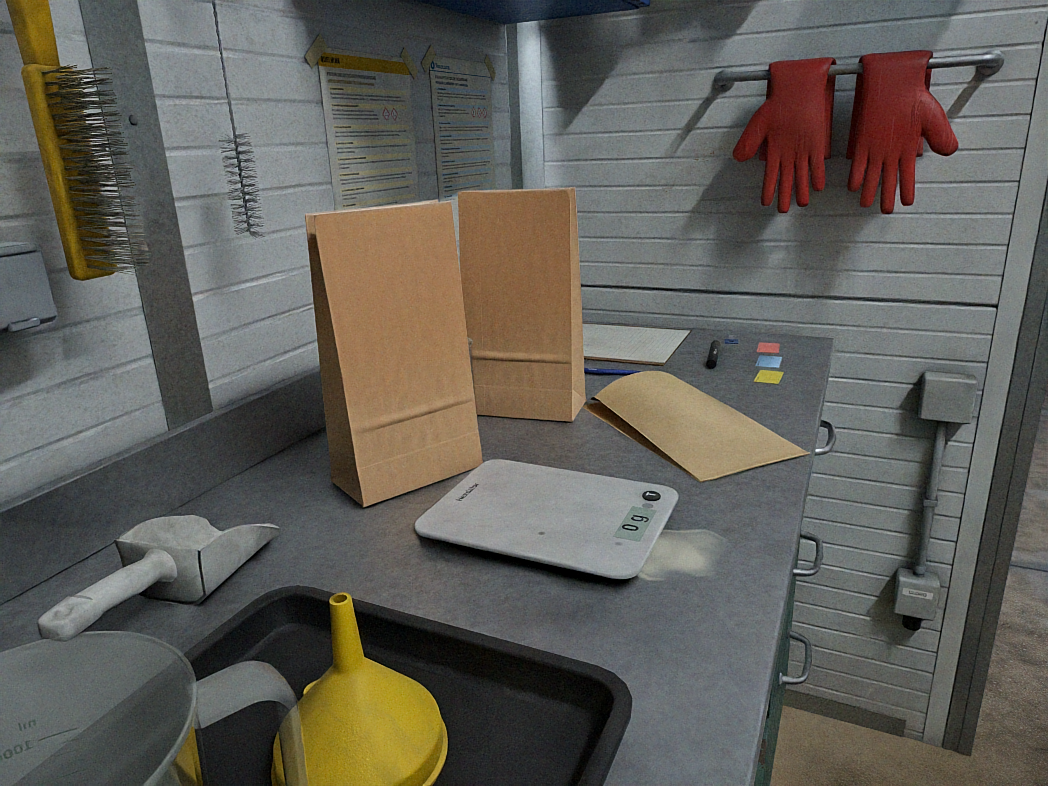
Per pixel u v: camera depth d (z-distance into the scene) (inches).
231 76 31.45
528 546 25.05
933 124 42.46
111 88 26.52
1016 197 45.30
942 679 56.65
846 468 54.87
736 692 19.13
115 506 27.66
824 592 58.66
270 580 24.96
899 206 48.13
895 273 49.49
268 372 35.23
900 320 50.20
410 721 16.67
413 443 30.46
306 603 22.10
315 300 28.55
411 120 43.87
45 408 25.57
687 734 17.87
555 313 36.46
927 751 58.12
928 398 49.52
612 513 27.00
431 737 16.84
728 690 19.21
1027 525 89.66
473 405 32.04
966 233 47.00
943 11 44.01
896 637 57.27
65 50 24.96
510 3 44.92
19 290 22.31
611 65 53.13
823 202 49.98
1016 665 66.84
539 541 25.33
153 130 28.23
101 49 26.03
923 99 42.38
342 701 16.17
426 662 20.37
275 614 22.03
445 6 45.01
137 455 28.30
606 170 55.65
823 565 58.05
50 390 25.72
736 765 16.94
